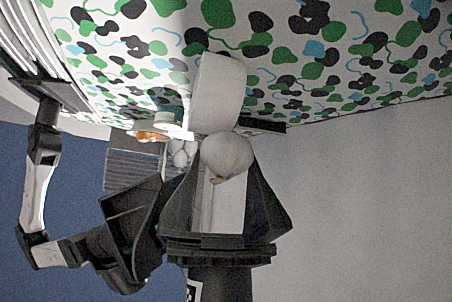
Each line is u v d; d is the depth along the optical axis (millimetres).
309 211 354
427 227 90
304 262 322
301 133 412
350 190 265
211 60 151
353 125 277
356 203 247
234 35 152
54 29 94
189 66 222
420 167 130
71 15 87
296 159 415
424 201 111
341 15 86
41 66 145
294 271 336
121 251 127
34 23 55
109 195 137
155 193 138
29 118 3084
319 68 177
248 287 98
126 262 124
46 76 176
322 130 360
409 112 152
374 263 165
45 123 210
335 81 193
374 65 127
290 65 188
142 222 139
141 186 143
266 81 240
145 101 365
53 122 231
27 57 98
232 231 638
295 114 352
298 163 408
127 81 266
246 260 102
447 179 71
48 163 231
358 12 72
